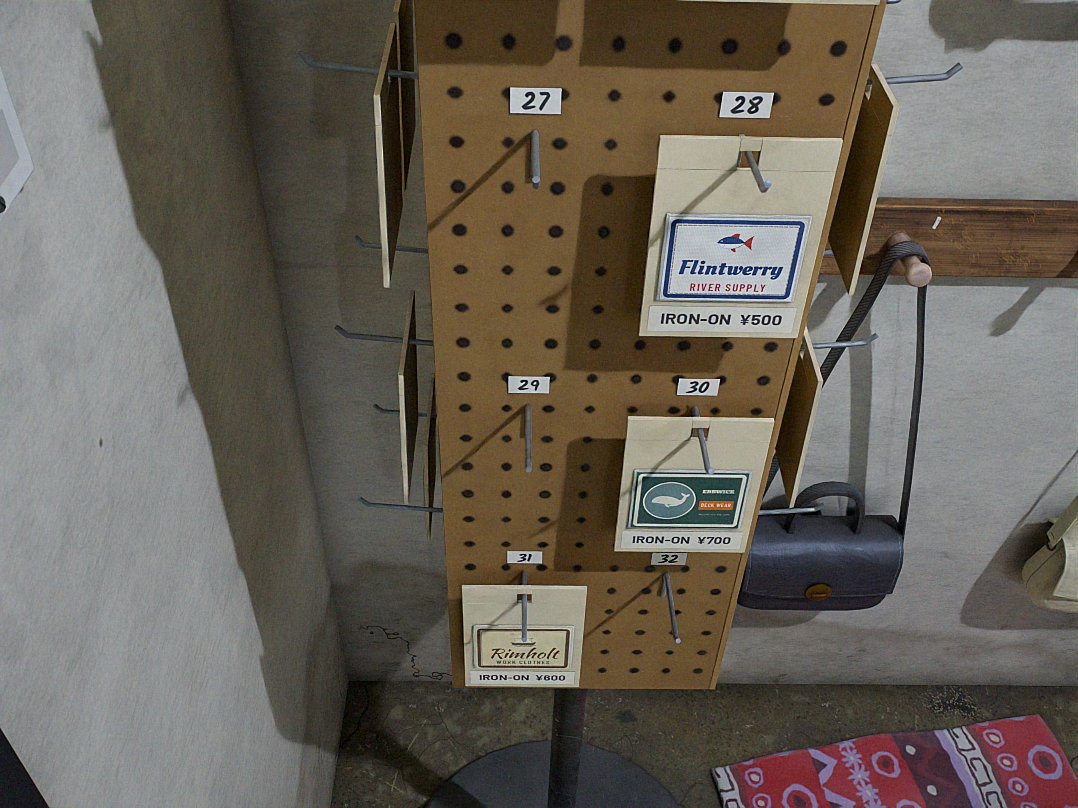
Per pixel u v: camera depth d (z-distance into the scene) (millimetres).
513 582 748
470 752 1481
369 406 1184
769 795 1438
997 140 965
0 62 492
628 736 1505
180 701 771
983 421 1208
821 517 1278
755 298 544
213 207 838
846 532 1256
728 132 510
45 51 538
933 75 549
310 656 1264
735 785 1443
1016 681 1576
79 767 592
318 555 1307
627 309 583
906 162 979
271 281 1039
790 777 1456
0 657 499
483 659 765
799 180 501
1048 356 1142
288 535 1132
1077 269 1042
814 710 1544
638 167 523
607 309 583
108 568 631
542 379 617
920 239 1016
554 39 478
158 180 709
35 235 530
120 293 644
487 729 1508
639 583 750
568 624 742
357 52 903
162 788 734
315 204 1005
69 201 569
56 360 556
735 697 1556
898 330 1116
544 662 768
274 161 974
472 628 744
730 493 647
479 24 473
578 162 521
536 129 508
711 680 836
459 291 574
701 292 541
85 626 598
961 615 1462
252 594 979
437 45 479
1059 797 1442
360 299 1082
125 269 652
